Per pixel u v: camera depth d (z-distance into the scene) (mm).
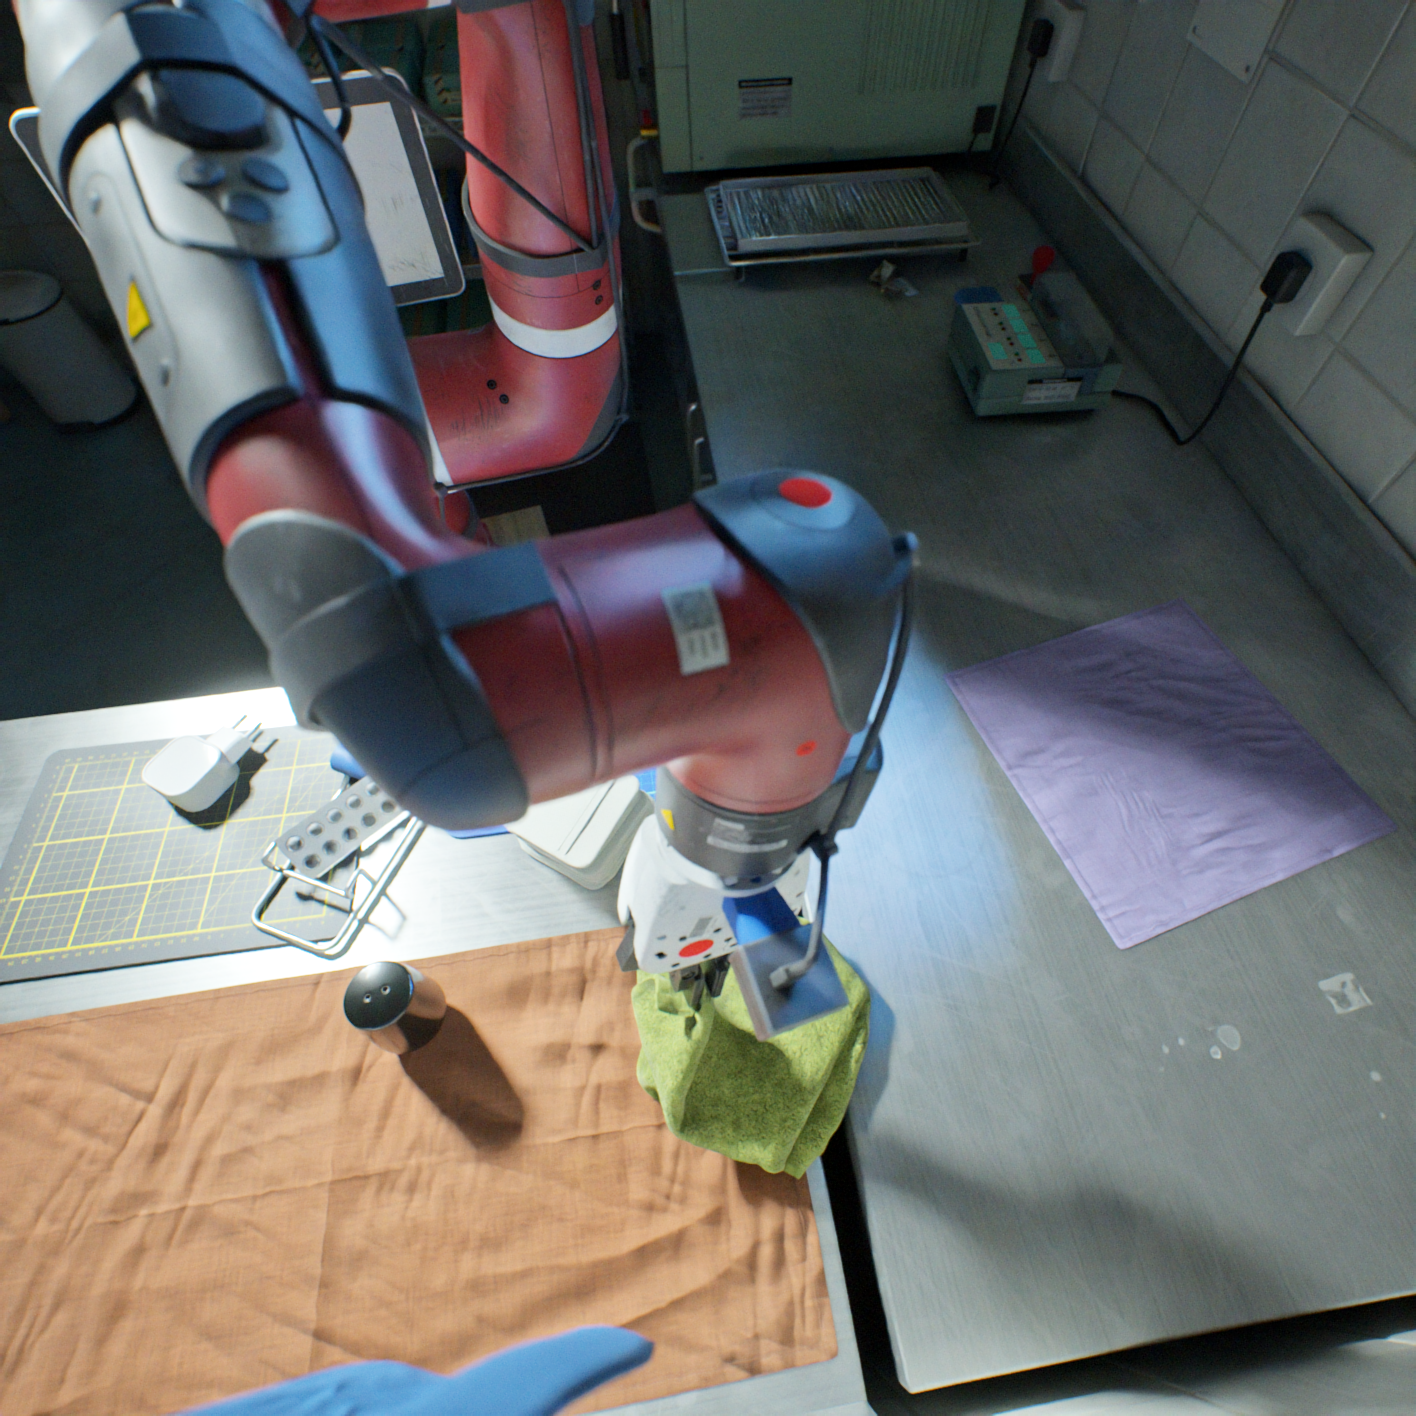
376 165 606
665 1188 548
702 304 1174
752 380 1068
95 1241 533
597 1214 540
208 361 224
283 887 666
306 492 217
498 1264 525
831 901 664
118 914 653
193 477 235
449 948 641
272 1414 192
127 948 638
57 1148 563
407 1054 596
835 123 1348
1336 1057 598
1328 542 833
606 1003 617
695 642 241
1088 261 1186
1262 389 912
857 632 267
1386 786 726
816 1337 504
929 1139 566
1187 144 989
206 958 637
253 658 1935
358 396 234
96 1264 526
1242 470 938
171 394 232
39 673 1910
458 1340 503
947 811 710
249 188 242
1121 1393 496
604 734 233
